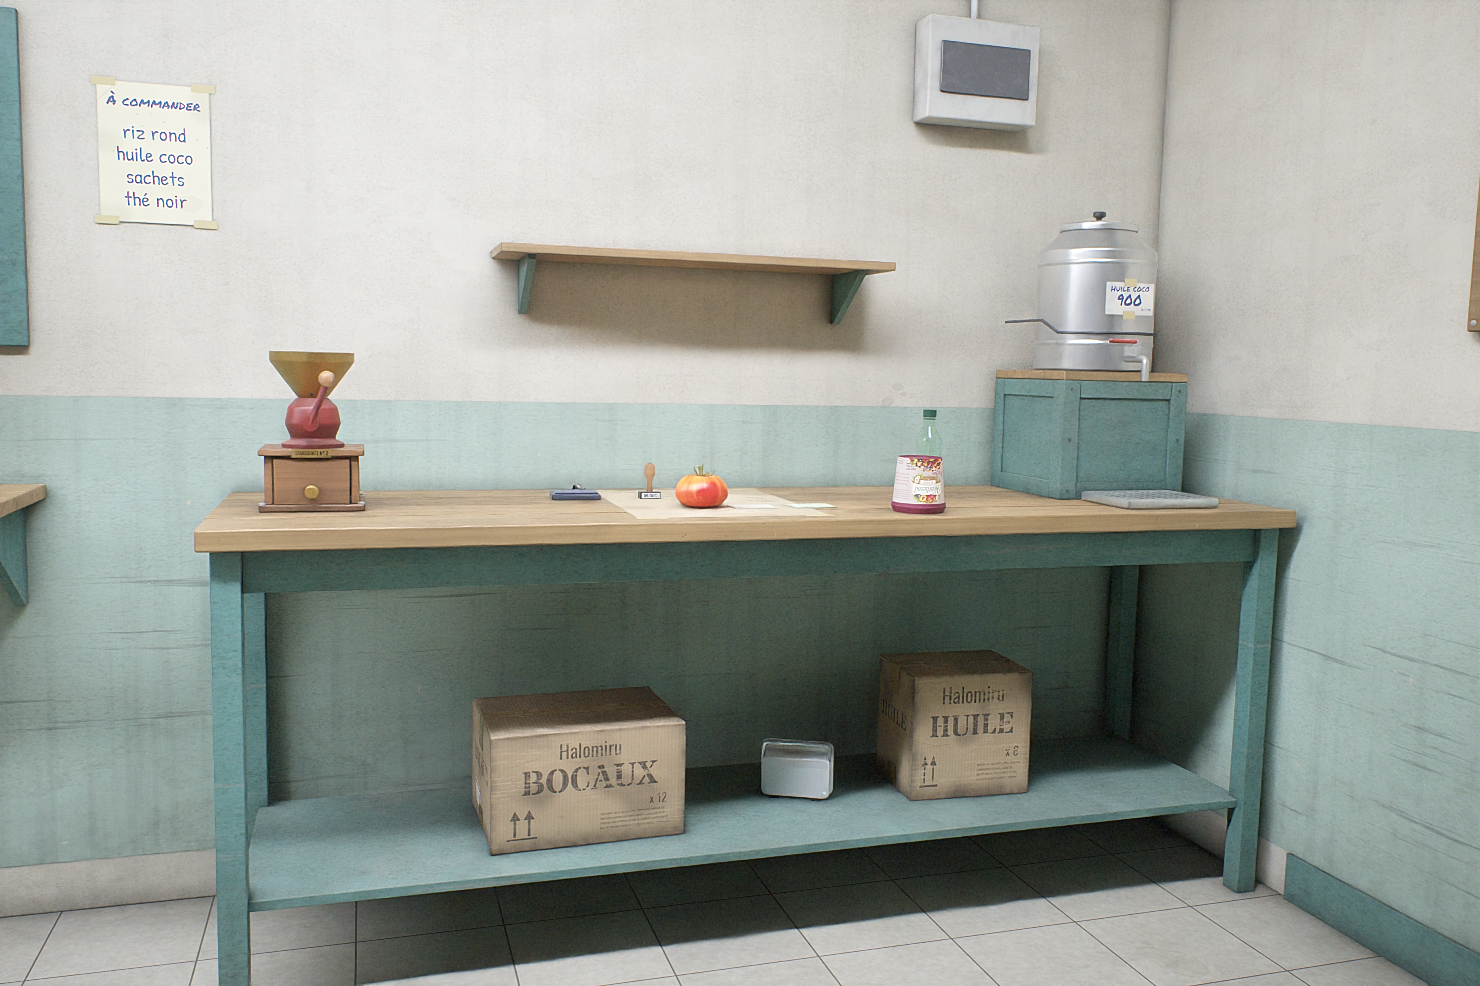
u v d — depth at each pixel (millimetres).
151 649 2561
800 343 2929
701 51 2782
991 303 3073
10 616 2474
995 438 3074
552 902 2659
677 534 2259
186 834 2620
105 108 2428
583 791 2411
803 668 3019
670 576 2310
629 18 2725
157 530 2540
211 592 2052
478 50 2635
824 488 2934
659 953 2440
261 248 2545
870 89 2916
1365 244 2536
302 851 2367
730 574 2346
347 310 2609
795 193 2886
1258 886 2828
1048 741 3184
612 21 2715
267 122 2523
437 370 2679
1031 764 2994
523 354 2732
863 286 2963
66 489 2480
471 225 2669
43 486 2445
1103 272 2800
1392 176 2469
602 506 2463
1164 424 2871
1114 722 3234
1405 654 2444
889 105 2934
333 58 2549
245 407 2567
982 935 2550
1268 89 2804
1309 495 2689
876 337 2987
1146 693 3256
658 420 2841
